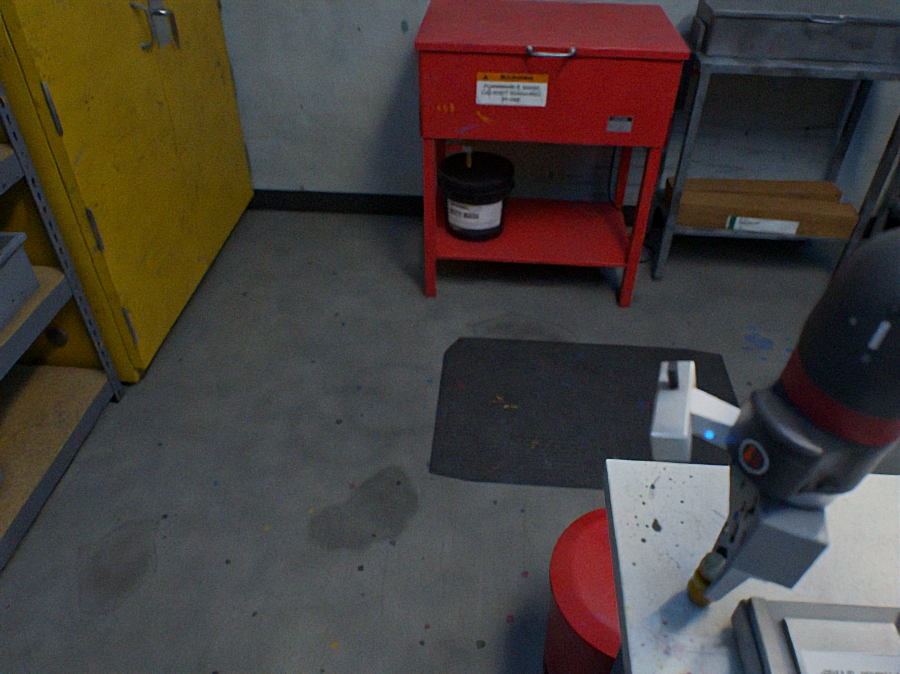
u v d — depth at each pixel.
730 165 2.656
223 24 2.459
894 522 0.682
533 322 2.351
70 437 1.802
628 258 2.300
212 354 2.207
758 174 2.670
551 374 2.139
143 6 1.829
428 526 1.710
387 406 2.033
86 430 1.875
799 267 2.632
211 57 2.358
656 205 2.788
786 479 0.442
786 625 0.550
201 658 1.446
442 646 1.473
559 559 1.224
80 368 2.001
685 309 2.416
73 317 1.911
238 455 1.882
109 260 1.798
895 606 0.611
